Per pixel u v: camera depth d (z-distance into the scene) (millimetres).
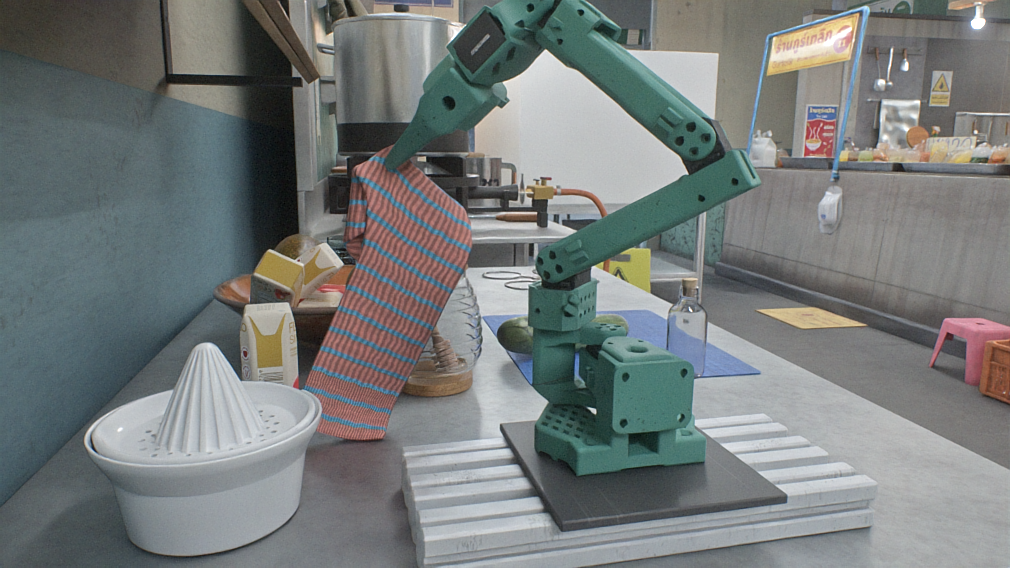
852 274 4326
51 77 571
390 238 512
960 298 3544
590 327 455
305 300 782
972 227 3512
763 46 7195
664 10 6929
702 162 395
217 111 1218
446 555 358
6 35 500
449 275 520
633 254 3204
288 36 621
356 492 456
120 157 727
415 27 1381
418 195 513
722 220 6032
